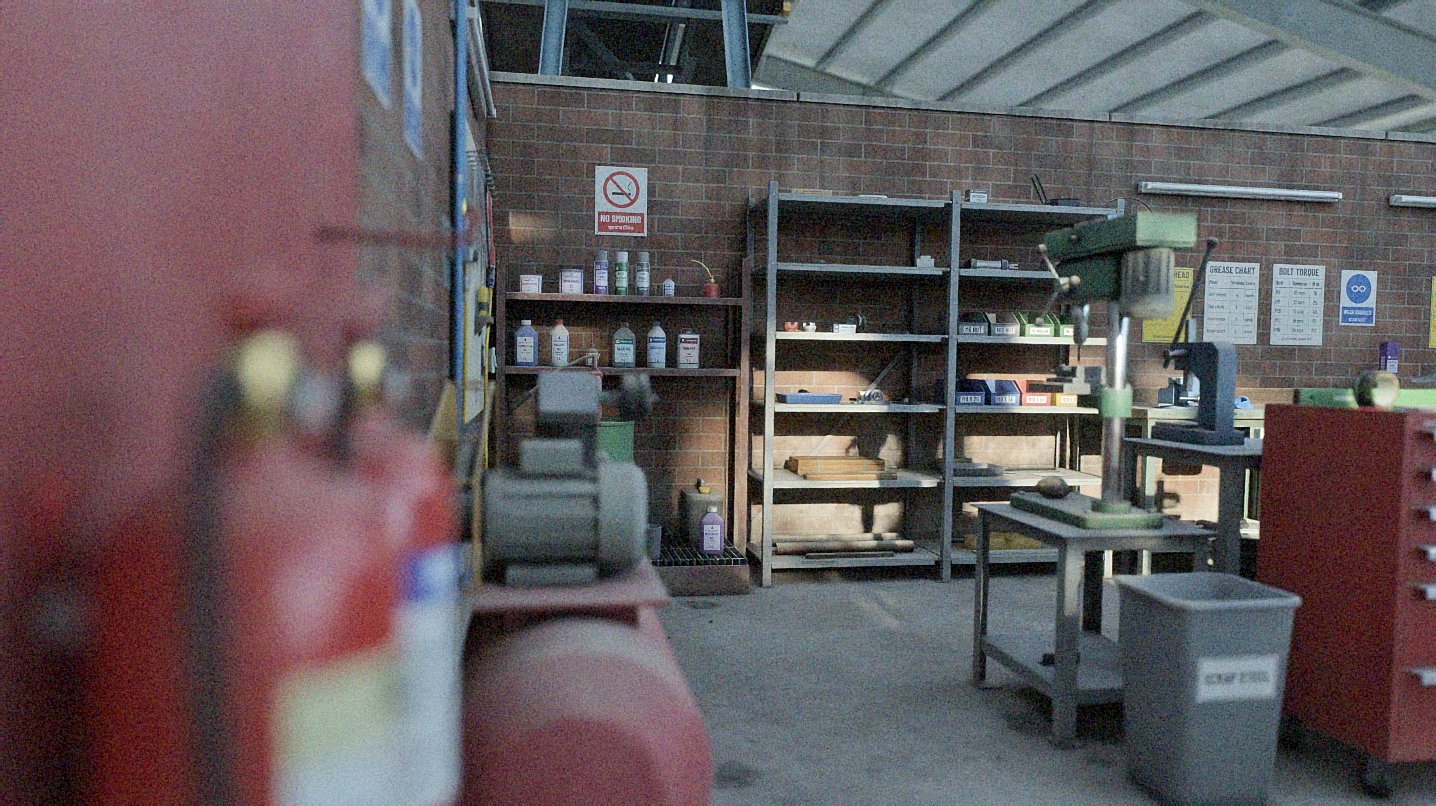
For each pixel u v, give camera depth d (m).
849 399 5.126
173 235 0.641
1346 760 2.649
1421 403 2.739
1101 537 2.669
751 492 5.056
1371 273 5.658
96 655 0.438
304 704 0.441
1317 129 5.532
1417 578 2.317
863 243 5.097
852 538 4.971
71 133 0.502
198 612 0.399
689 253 4.934
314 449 0.716
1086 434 5.385
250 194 0.810
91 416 0.526
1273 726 2.331
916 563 4.691
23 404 0.457
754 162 4.970
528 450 1.813
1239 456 2.768
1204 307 5.473
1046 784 2.469
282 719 0.436
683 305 4.916
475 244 3.434
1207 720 2.296
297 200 0.965
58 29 0.488
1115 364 2.800
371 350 0.761
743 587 4.413
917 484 4.671
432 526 0.742
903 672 3.341
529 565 1.824
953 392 4.677
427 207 2.343
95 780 0.443
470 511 1.808
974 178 5.190
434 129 2.483
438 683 0.755
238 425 0.474
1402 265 5.697
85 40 0.516
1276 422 2.691
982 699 3.085
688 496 4.700
